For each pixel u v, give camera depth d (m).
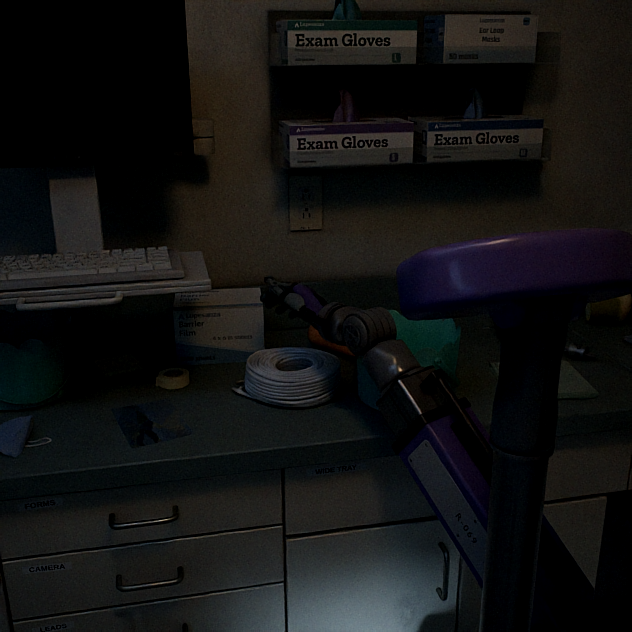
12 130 1.244
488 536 0.777
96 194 1.340
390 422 1.150
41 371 1.317
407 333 1.439
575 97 1.680
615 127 1.724
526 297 0.644
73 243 1.359
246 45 1.500
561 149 1.713
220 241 1.618
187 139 1.307
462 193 1.698
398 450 1.133
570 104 1.683
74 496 1.184
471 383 1.427
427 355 1.260
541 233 0.648
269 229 1.632
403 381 1.117
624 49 1.667
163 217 1.576
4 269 1.217
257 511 1.263
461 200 1.703
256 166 1.582
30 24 1.199
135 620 1.283
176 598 1.289
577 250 0.651
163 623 1.297
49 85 1.234
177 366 1.506
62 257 1.300
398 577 1.371
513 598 0.777
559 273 0.644
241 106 1.536
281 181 1.603
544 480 0.741
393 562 1.358
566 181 1.742
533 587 0.785
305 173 1.608
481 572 1.050
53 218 1.338
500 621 0.789
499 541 0.762
